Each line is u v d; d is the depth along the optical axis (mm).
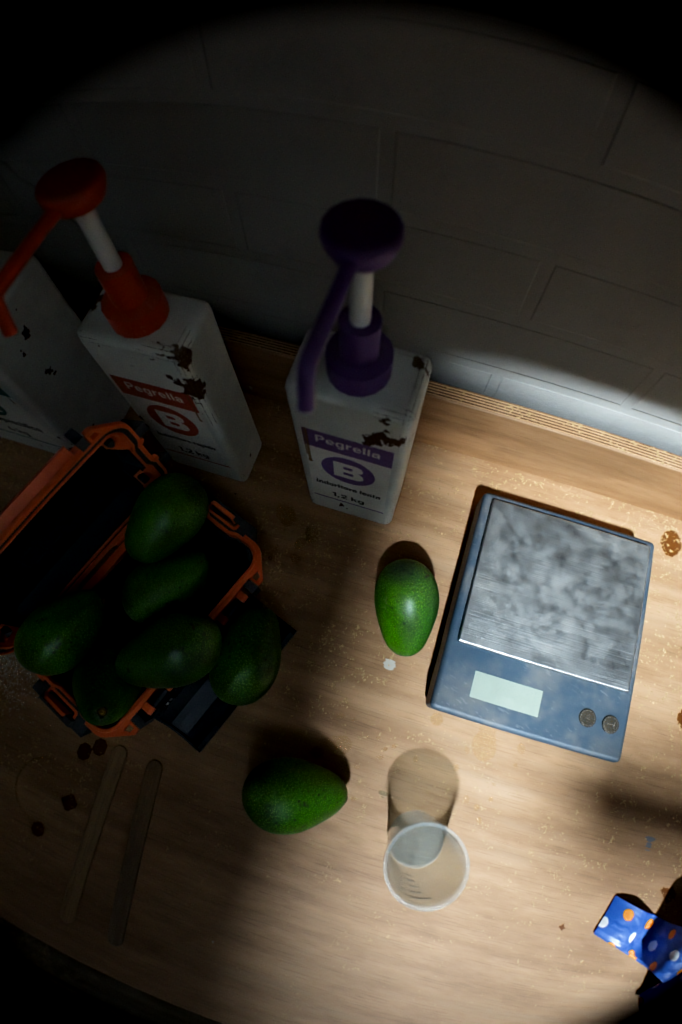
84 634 433
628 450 482
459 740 494
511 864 458
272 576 543
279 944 434
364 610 532
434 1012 414
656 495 532
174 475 473
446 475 580
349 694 506
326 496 524
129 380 403
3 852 451
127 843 457
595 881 451
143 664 411
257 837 465
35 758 482
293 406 363
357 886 452
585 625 476
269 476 579
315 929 439
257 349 514
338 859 459
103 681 423
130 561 519
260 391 596
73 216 251
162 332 352
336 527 560
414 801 476
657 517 567
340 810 473
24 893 439
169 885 449
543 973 424
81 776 478
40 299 406
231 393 453
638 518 566
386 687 509
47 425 478
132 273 313
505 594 485
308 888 451
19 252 232
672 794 475
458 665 471
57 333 441
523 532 504
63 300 434
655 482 509
